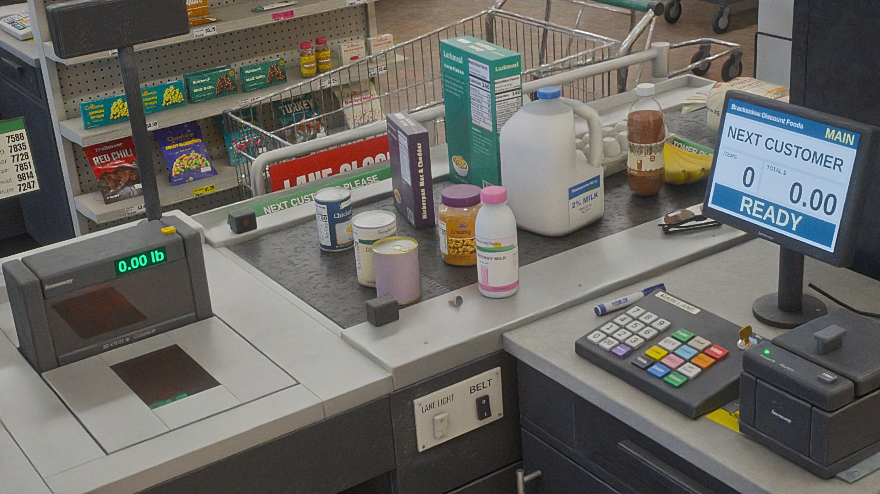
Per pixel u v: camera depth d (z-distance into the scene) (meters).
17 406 1.862
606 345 1.839
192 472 1.726
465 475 2.014
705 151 2.572
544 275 2.116
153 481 1.695
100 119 3.716
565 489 1.957
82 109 3.680
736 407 1.712
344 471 1.873
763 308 1.955
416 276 2.078
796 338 1.623
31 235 4.508
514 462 2.074
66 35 2.160
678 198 2.417
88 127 3.706
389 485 1.967
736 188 1.912
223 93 3.920
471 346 1.939
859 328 1.636
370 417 1.870
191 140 3.972
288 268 2.247
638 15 7.296
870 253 2.084
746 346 1.761
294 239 2.367
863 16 1.965
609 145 2.531
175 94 3.834
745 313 1.966
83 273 1.944
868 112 2.008
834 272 2.076
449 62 2.463
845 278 2.053
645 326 1.866
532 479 2.034
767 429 1.605
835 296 1.998
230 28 3.801
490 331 1.951
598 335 1.865
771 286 2.045
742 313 1.967
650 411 1.723
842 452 1.545
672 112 2.895
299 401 1.815
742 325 1.931
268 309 2.100
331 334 2.000
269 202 2.505
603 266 2.132
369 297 2.114
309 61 4.025
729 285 2.059
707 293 2.039
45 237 4.341
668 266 2.130
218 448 1.737
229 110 3.101
